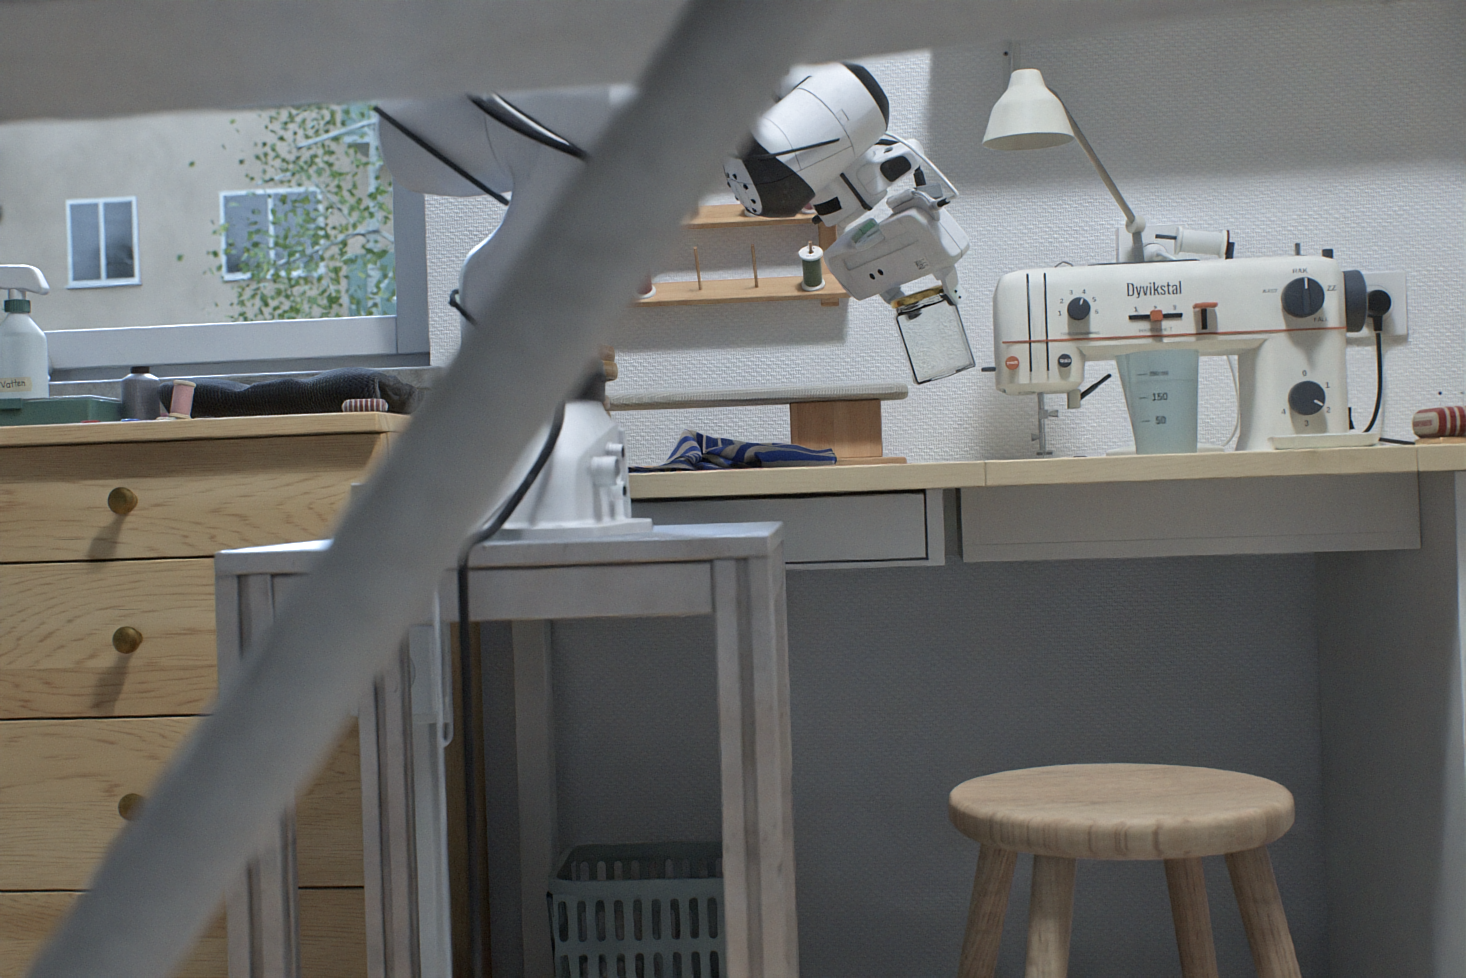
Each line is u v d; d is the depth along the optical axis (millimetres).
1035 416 2323
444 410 349
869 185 1865
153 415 2142
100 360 2620
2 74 494
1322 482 1780
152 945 357
